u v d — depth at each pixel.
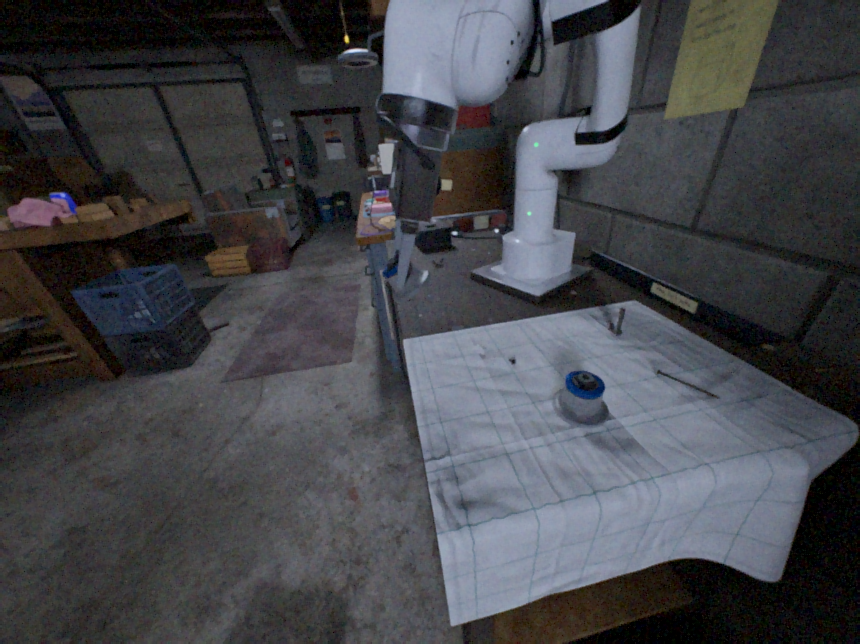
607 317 0.524
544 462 0.301
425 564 0.910
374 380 1.646
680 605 0.629
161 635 0.820
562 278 0.636
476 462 0.307
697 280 0.564
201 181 5.033
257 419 1.465
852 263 0.375
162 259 4.115
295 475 1.194
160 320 1.712
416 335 0.522
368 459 1.230
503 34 0.245
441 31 0.249
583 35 0.381
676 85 0.543
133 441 1.406
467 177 1.260
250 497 1.131
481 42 0.244
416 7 0.250
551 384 0.394
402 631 0.789
